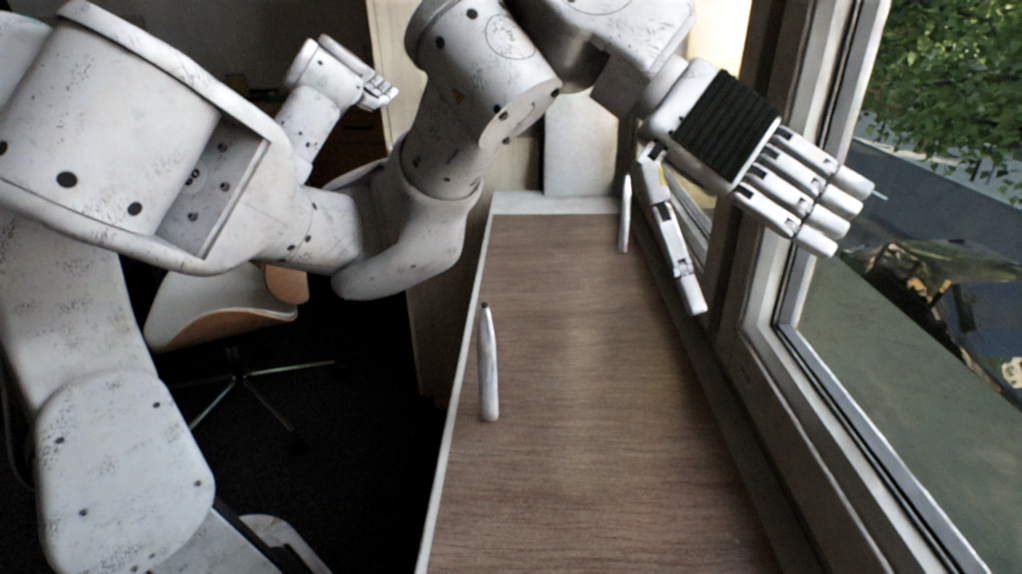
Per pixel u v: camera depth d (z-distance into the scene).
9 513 1.531
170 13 2.523
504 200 1.383
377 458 1.698
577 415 0.664
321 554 1.405
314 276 2.794
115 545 0.567
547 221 1.245
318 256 0.522
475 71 0.355
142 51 0.326
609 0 0.350
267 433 1.803
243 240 0.425
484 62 0.353
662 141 0.394
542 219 1.257
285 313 1.657
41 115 0.315
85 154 0.322
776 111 0.400
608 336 0.818
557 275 1.001
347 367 2.123
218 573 0.741
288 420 1.858
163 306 1.713
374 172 0.563
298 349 2.238
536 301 0.916
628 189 1.023
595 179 1.392
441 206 0.481
